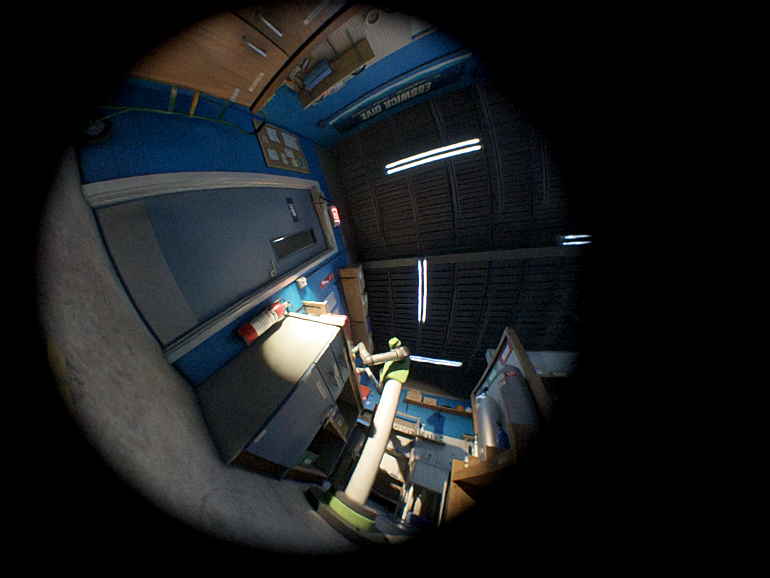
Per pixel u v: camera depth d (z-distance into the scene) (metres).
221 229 0.935
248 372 0.720
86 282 0.219
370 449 0.614
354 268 1.934
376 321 3.491
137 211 0.519
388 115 1.351
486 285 1.697
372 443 0.645
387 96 1.005
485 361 2.033
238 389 0.615
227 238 0.972
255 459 0.419
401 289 2.802
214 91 0.350
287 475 0.531
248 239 1.110
